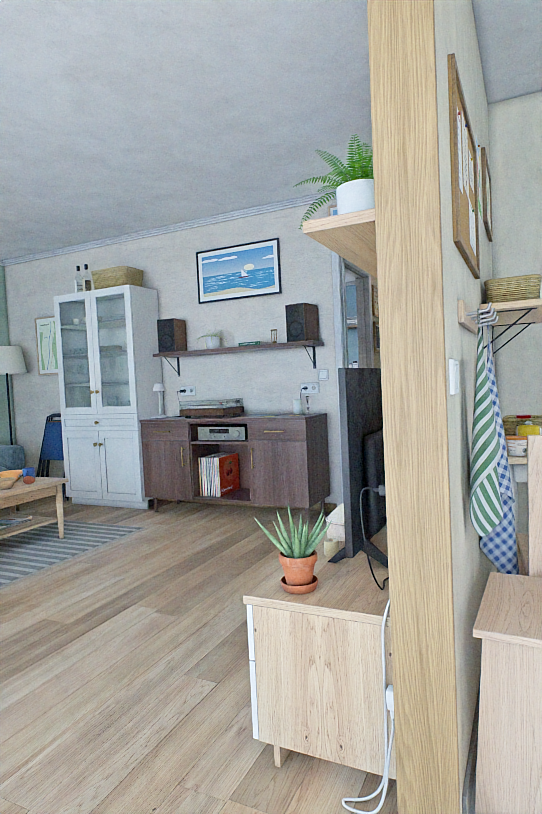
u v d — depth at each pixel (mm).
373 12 1125
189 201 4133
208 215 4494
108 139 3051
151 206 4206
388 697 1248
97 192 3856
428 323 1115
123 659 2078
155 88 2555
